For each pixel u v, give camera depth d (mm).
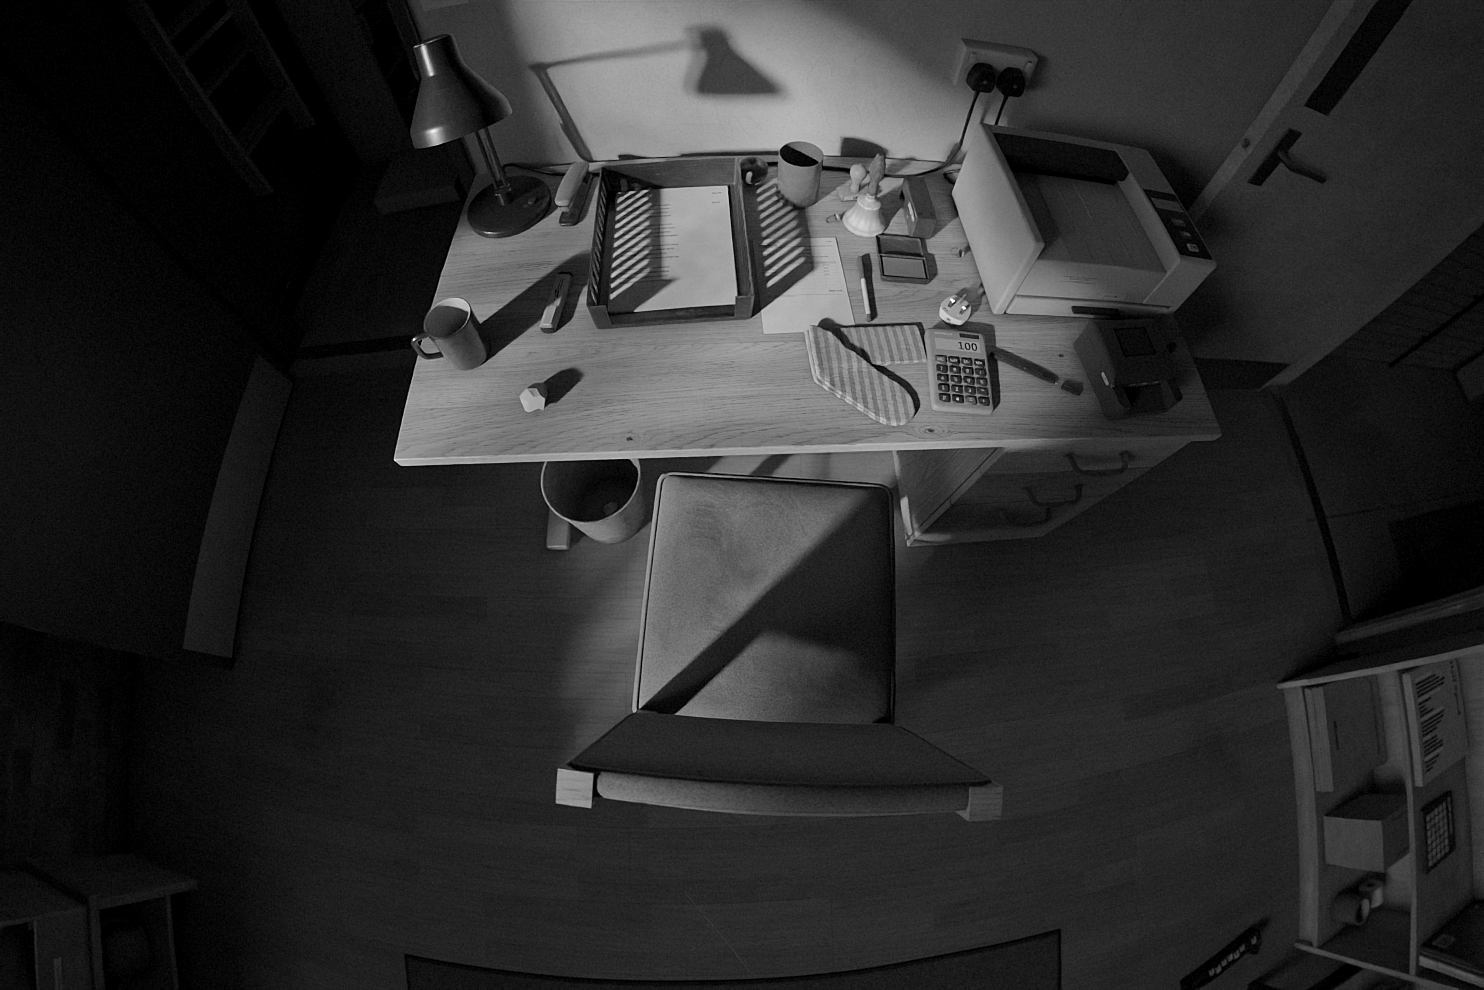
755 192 1032
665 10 799
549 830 1199
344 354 1738
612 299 909
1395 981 696
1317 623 1409
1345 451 1689
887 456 1627
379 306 1827
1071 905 1118
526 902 1119
